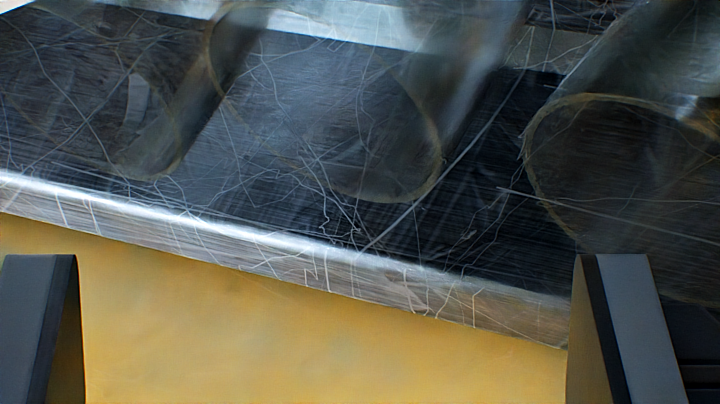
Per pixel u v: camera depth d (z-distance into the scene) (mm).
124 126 596
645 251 492
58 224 602
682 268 485
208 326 569
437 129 549
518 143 534
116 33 630
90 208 583
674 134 517
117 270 598
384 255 522
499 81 554
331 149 557
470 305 511
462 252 513
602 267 208
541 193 518
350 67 579
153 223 569
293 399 539
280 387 543
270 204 550
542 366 518
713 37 517
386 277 523
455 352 531
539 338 505
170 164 576
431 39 571
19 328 197
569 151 525
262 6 606
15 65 636
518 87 549
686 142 514
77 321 214
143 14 632
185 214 560
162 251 597
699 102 522
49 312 200
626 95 533
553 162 525
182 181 569
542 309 495
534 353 522
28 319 199
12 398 187
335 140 559
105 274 599
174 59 610
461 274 508
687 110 521
